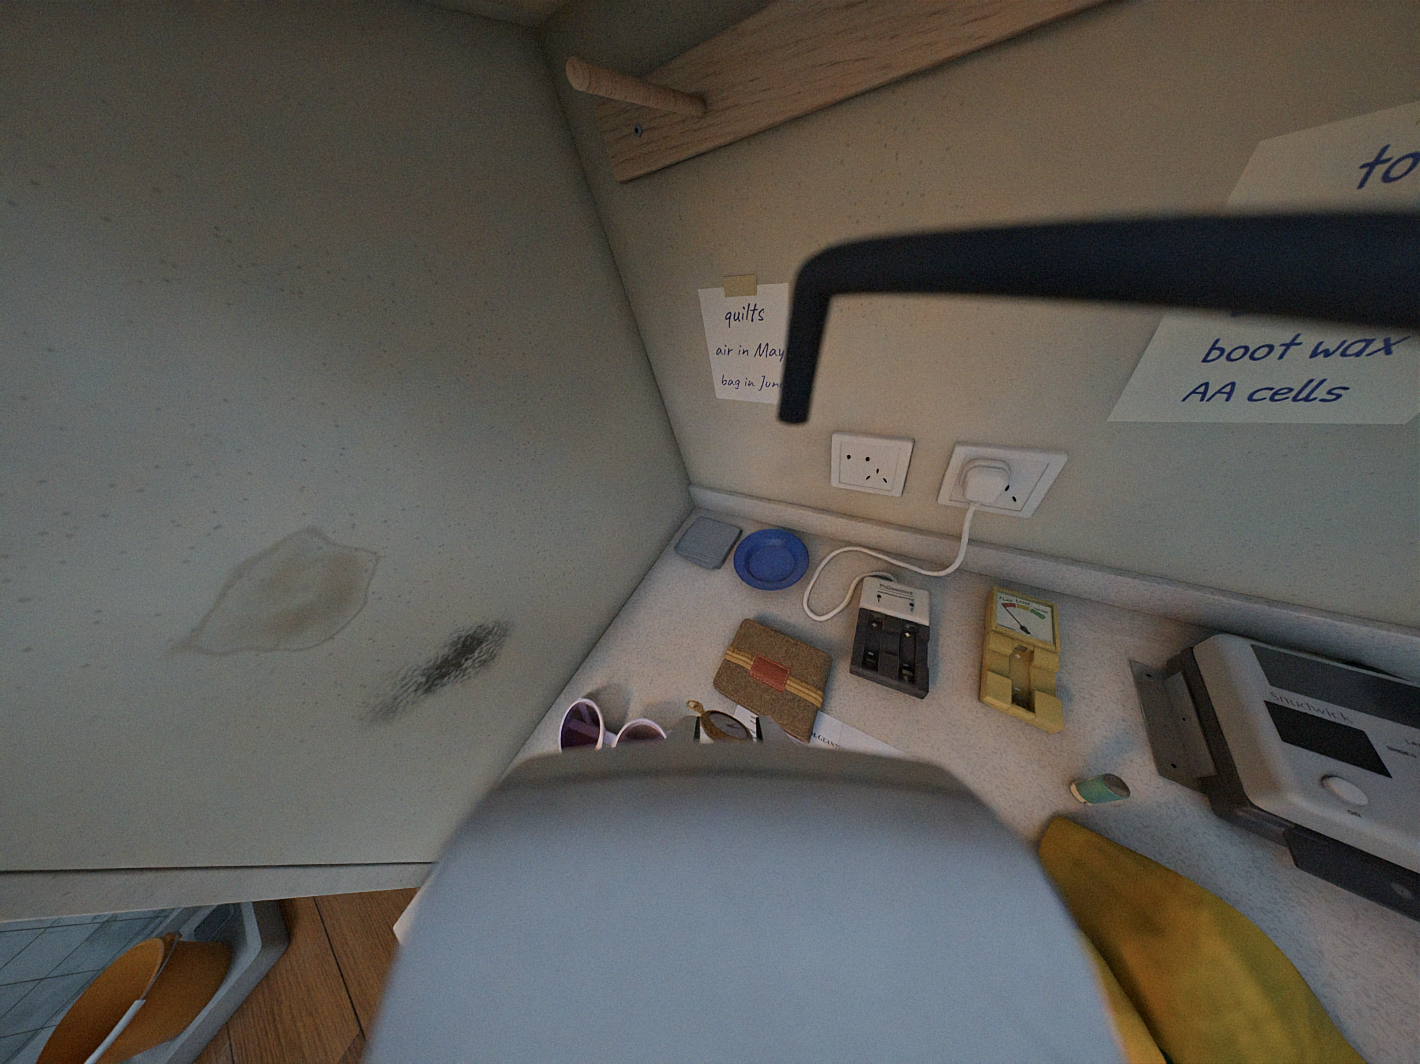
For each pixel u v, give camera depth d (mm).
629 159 287
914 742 315
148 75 149
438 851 325
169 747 184
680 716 374
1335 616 280
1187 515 286
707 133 251
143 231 154
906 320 286
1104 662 329
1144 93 172
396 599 260
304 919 953
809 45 201
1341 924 209
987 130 202
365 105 203
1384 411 203
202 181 163
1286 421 224
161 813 186
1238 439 241
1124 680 316
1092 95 179
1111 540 329
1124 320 228
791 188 263
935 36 180
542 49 278
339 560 229
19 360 137
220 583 189
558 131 301
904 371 314
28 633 148
